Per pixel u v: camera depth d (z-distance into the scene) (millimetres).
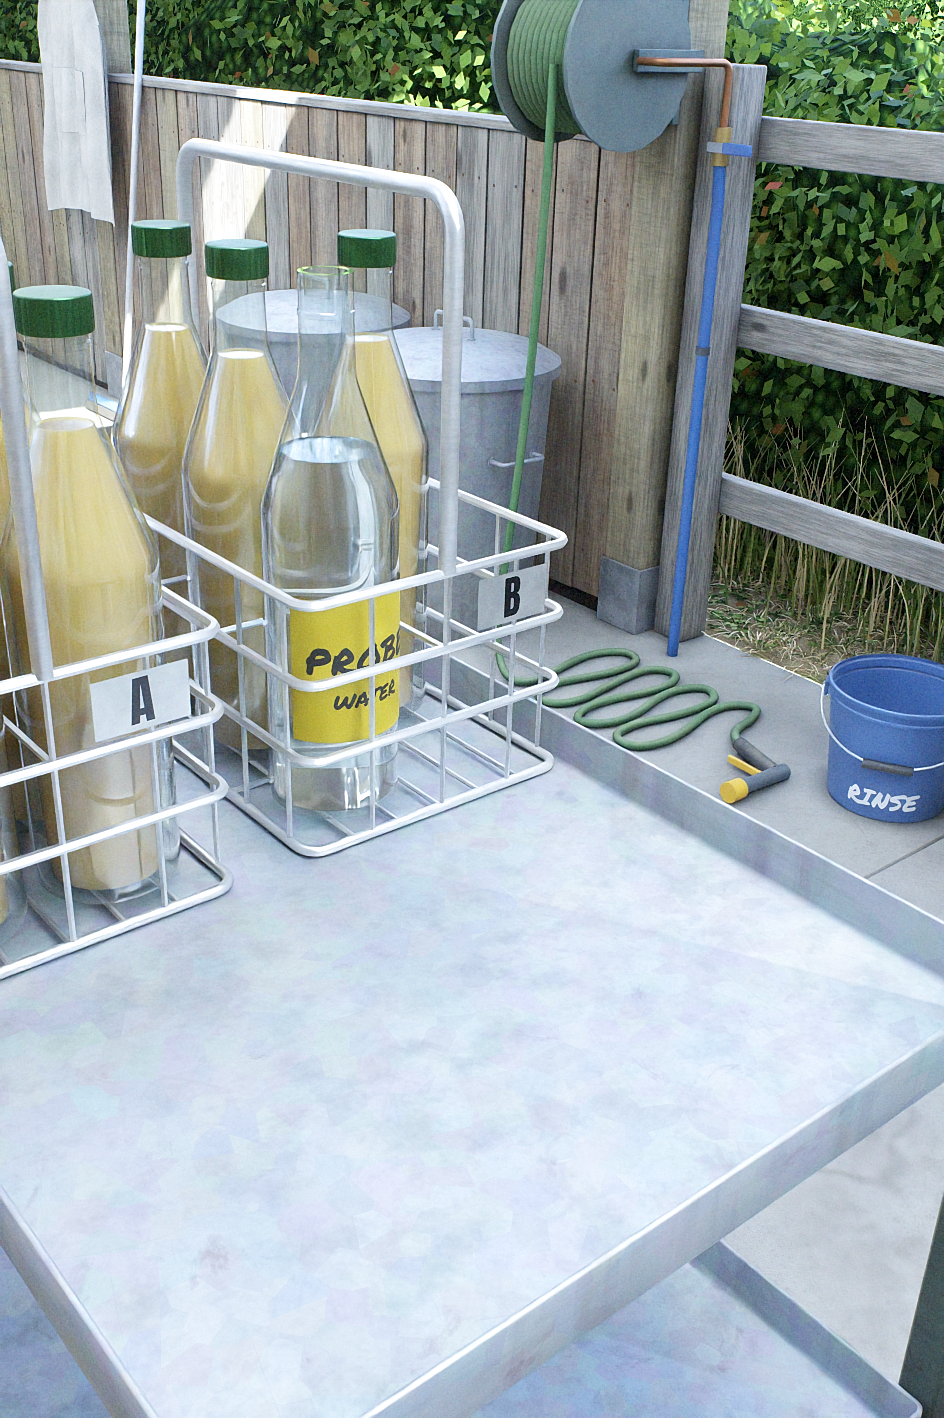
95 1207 552
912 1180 1810
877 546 2941
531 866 783
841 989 692
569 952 712
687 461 3072
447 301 700
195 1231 543
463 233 688
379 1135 592
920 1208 1768
